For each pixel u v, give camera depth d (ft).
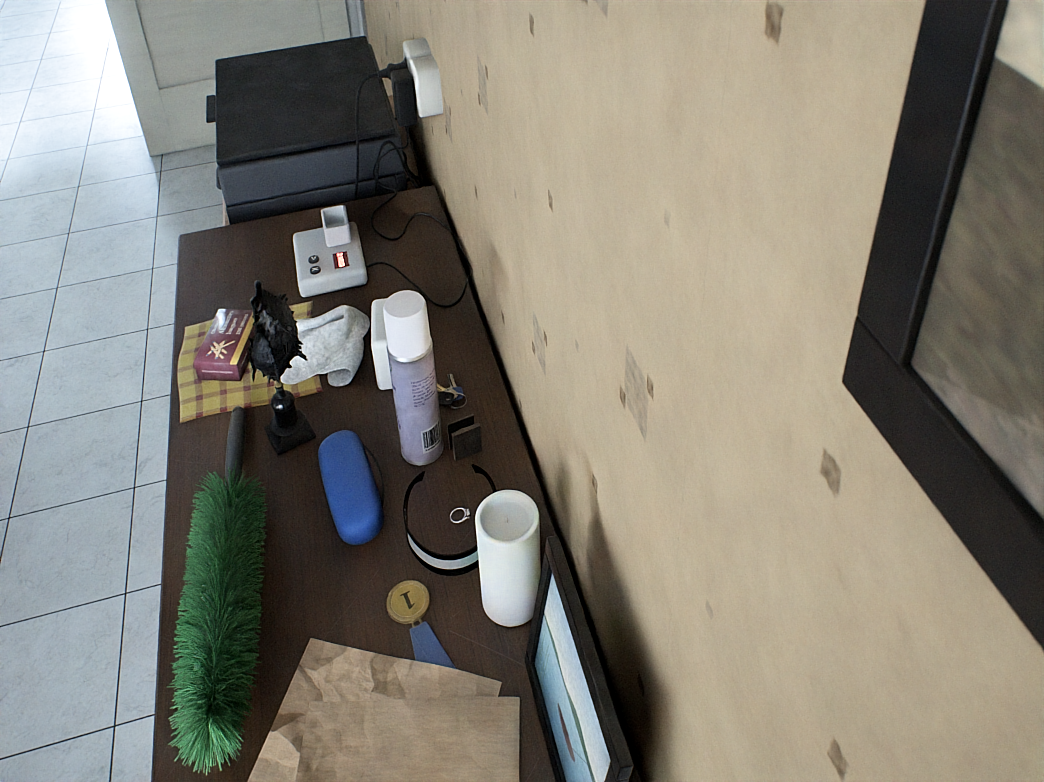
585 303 2.617
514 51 2.954
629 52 1.924
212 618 2.899
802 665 1.597
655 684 2.570
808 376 1.400
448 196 5.131
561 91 2.488
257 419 3.977
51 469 7.946
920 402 1.031
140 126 12.550
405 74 4.714
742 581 1.804
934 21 0.903
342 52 6.117
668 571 2.271
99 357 9.025
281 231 5.054
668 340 1.988
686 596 2.165
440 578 3.332
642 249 2.054
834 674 1.483
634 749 2.957
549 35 2.511
